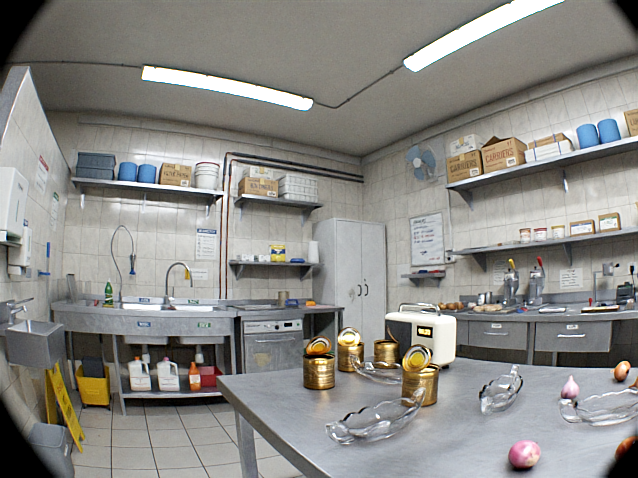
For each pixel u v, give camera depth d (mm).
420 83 2581
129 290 2721
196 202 3199
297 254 3764
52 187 1863
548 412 442
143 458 1443
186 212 3131
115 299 2614
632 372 462
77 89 2129
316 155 4004
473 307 2397
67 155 2440
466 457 366
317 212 3971
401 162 3796
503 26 1684
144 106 2718
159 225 2964
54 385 1248
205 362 3037
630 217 1634
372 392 718
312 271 3831
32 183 1380
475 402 579
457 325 2233
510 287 2305
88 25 1419
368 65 2362
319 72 2468
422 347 648
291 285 3678
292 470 1612
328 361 761
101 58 1829
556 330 1582
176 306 2801
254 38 1986
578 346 1432
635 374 444
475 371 803
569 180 2112
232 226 3387
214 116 3127
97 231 2598
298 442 461
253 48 2102
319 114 3214
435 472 341
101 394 1966
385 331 1052
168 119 3066
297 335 2940
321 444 455
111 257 2656
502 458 337
